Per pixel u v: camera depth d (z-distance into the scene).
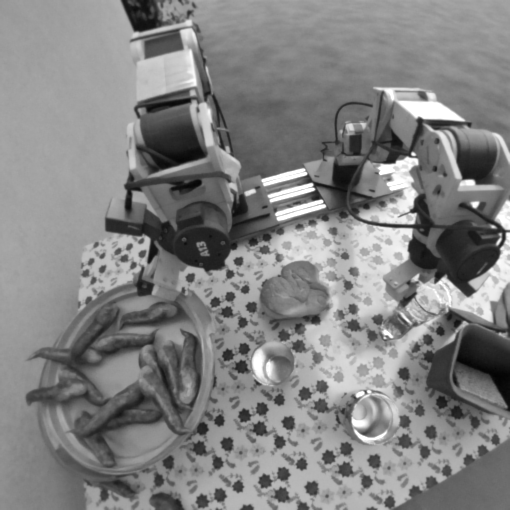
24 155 0.554
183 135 0.195
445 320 0.527
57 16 0.740
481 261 0.227
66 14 0.803
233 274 0.578
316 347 0.505
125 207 0.247
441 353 0.452
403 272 0.341
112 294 0.398
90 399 0.315
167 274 0.271
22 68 0.560
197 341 0.380
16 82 0.536
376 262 0.592
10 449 0.349
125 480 0.384
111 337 0.350
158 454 0.284
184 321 0.394
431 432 0.429
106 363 0.360
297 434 0.433
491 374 0.464
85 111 0.898
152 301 0.409
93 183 0.888
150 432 0.318
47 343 0.520
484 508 0.484
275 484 0.394
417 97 0.294
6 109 0.499
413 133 0.253
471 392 0.377
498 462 0.641
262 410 0.451
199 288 0.563
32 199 0.566
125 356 0.366
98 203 0.900
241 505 0.376
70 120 0.787
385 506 0.375
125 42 1.504
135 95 1.549
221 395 0.462
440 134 0.203
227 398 0.460
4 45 0.490
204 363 0.337
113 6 1.356
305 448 0.422
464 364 0.480
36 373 0.464
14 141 0.522
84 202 0.808
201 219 0.205
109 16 1.270
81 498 0.450
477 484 0.588
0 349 0.396
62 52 0.767
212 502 0.377
